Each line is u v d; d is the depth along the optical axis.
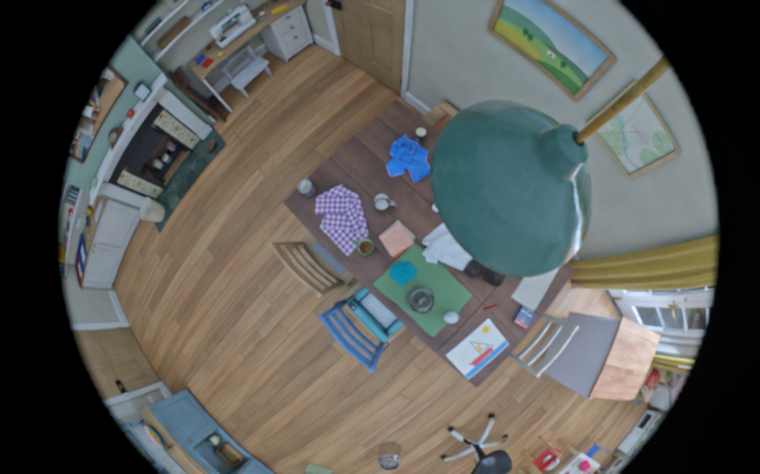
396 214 1.543
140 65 1.004
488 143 0.440
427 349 2.176
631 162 0.952
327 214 1.535
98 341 1.311
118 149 1.355
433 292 1.491
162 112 1.658
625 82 0.658
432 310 1.480
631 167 0.974
